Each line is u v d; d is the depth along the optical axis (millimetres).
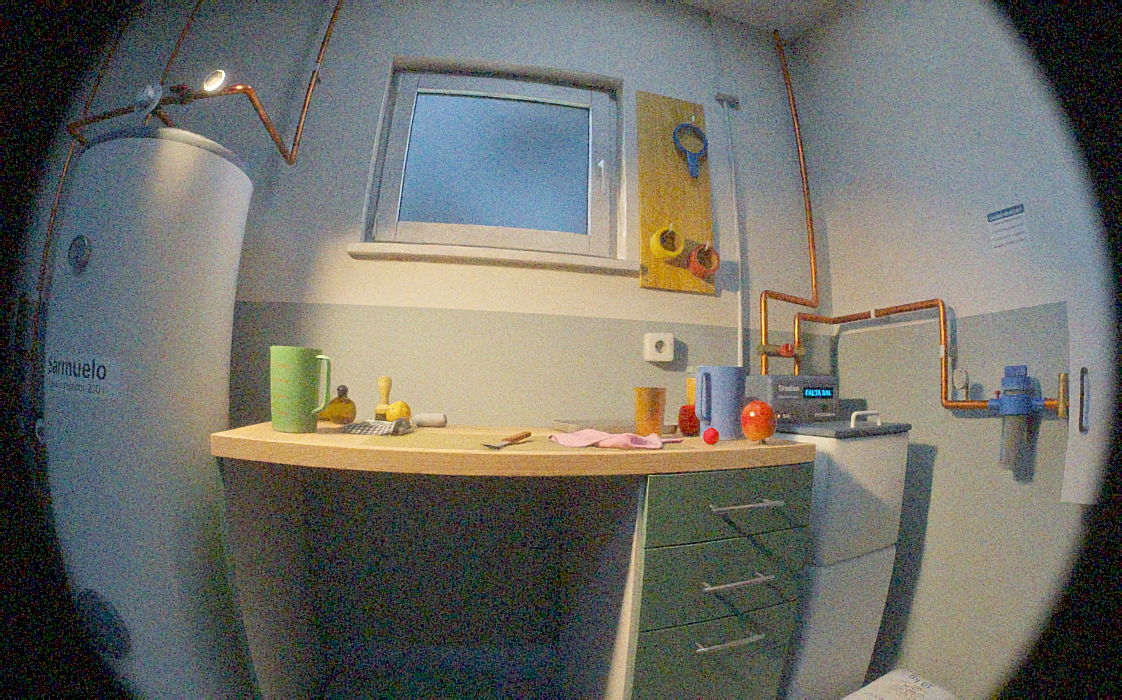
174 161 747
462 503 1408
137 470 688
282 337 1315
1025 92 750
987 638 818
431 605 1361
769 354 1528
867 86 1444
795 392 1399
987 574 903
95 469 618
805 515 983
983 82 905
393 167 1481
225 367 984
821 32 1638
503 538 1427
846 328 1678
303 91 1357
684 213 1608
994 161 943
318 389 946
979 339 1066
